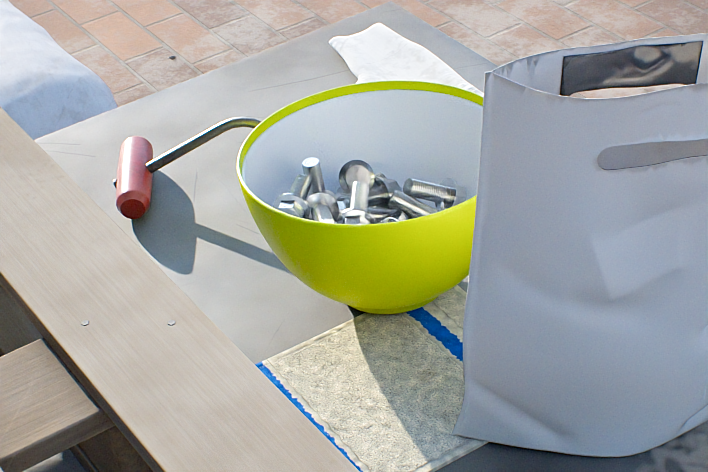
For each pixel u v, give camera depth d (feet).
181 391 3.207
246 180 3.971
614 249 3.153
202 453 3.048
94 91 6.760
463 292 4.143
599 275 3.190
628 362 3.376
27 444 3.198
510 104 2.998
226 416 3.134
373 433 3.710
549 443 3.616
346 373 3.900
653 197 3.067
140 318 3.420
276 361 3.957
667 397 3.489
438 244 3.699
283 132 4.197
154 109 5.084
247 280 4.273
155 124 5.004
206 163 4.788
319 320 4.105
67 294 3.511
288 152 4.219
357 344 3.992
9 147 4.062
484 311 3.382
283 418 3.117
